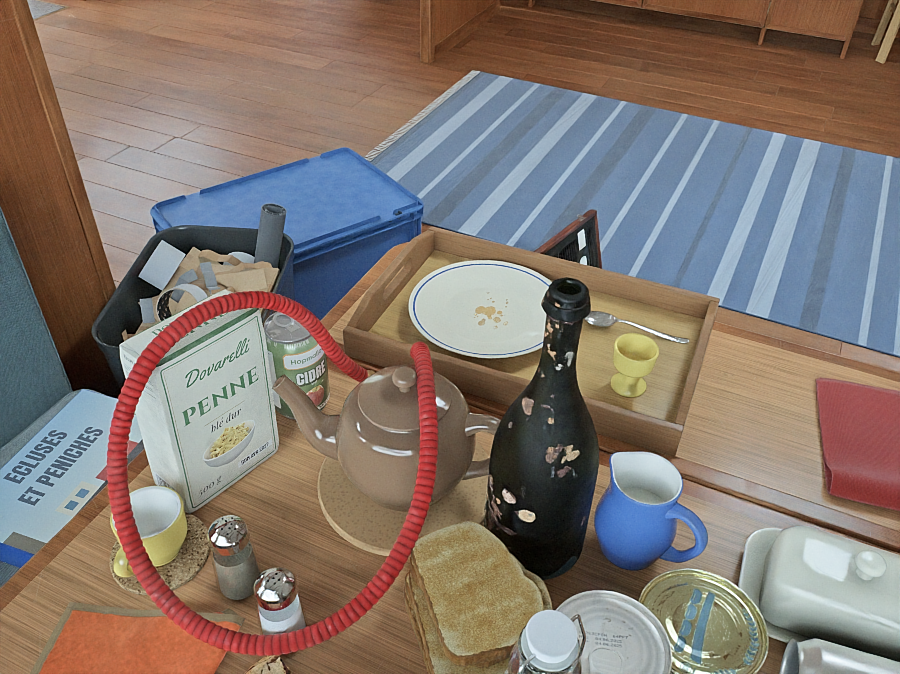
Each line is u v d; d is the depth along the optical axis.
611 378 0.924
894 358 2.120
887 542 0.772
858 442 0.861
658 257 2.457
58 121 1.305
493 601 0.631
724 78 3.570
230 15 4.082
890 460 0.842
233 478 0.802
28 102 1.249
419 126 3.126
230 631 0.640
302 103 3.278
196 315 0.675
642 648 0.563
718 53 3.805
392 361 0.937
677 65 3.678
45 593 0.711
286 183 2.130
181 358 0.679
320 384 0.856
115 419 0.641
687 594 0.652
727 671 0.603
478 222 2.592
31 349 1.239
